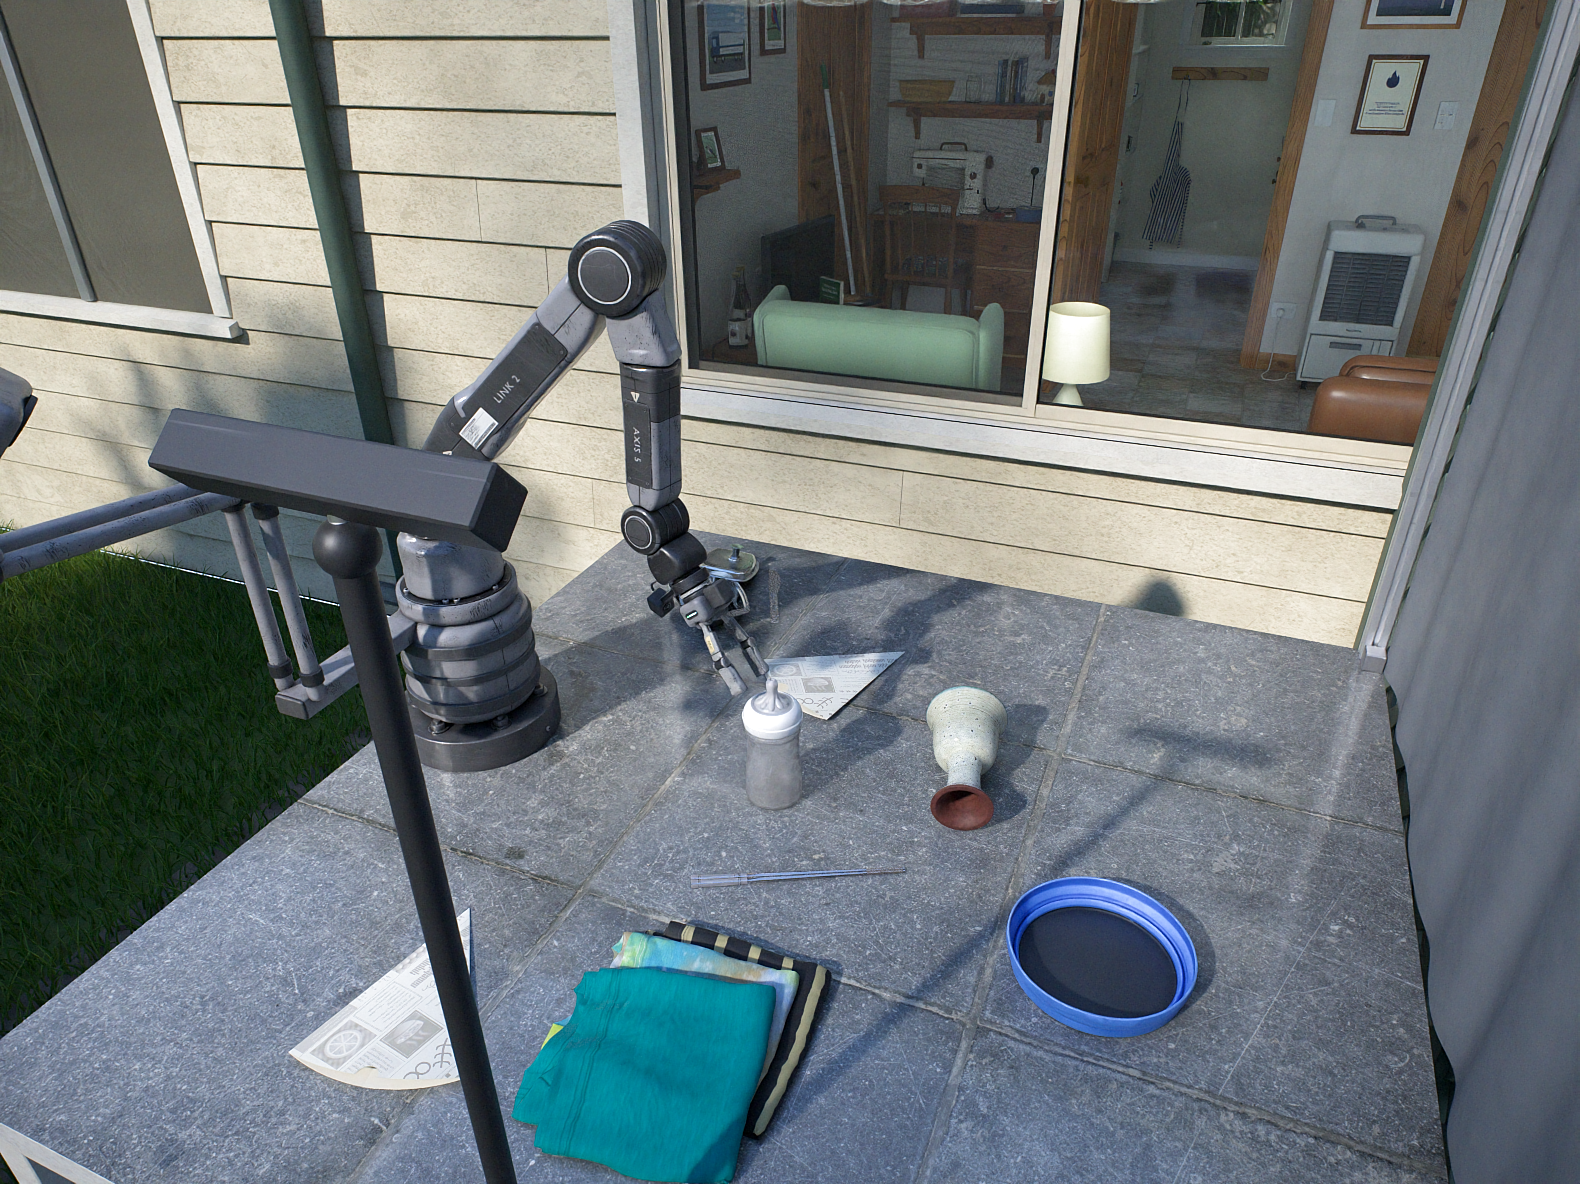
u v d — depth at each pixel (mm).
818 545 2662
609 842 1203
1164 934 1064
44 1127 903
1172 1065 944
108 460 3587
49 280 3301
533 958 1058
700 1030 951
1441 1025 963
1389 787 1273
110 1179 862
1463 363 1304
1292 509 2179
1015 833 1210
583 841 1205
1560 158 1130
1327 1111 904
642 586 1732
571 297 1052
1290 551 2225
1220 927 1084
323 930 1093
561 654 1553
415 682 1297
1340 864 1161
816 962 1050
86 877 2354
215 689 3075
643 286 1026
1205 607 2352
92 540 848
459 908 1118
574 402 2741
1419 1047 958
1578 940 709
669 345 1080
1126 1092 922
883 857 1178
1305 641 1564
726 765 1323
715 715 1416
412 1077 925
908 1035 975
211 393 3245
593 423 2744
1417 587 1399
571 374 2712
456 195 2592
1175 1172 858
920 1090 925
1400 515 1427
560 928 1092
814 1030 980
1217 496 2225
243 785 2653
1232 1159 867
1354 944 1063
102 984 1035
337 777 1310
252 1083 938
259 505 1005
